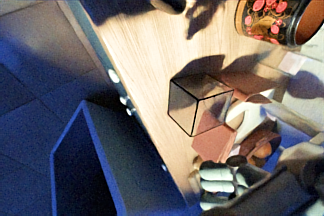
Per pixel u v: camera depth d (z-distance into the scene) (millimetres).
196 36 272
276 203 57
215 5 259
